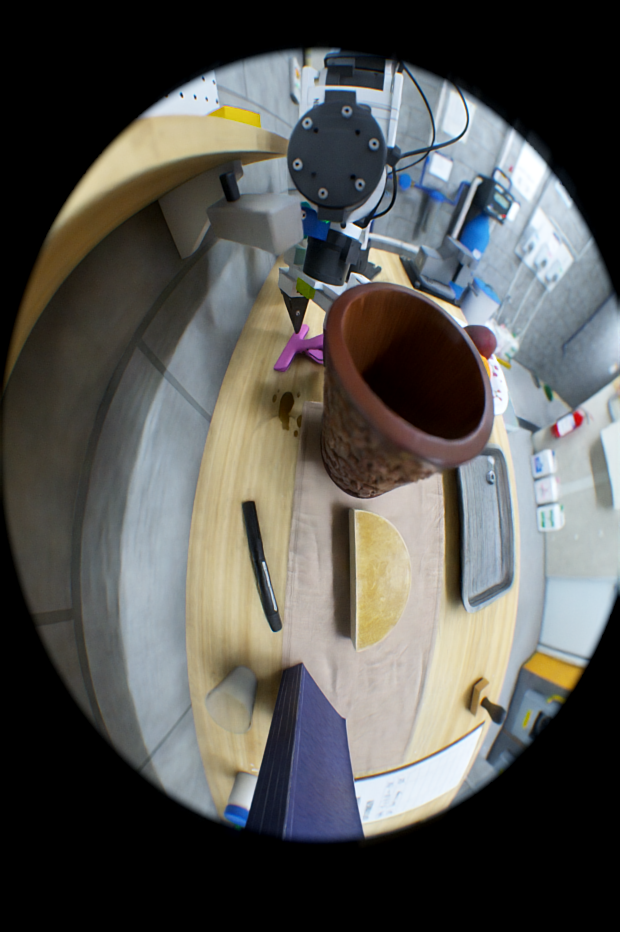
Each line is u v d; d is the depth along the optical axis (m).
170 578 0.136
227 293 0.215
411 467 0.075
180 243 0.095
